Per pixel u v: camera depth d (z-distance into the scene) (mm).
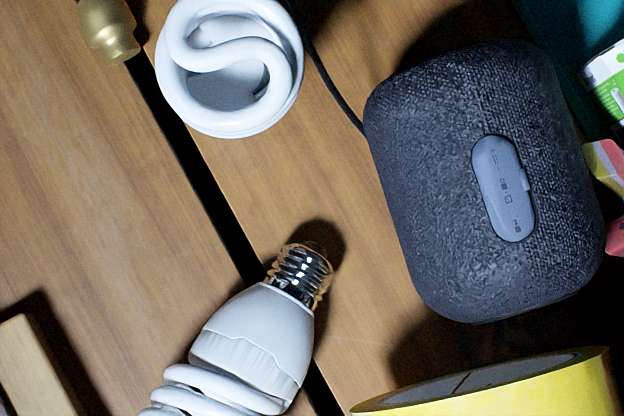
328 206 606
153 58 610
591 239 538
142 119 608
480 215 527
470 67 531
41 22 610
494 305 536
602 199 606
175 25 506
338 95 566
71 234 605
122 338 602
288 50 514
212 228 605
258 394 552
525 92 534
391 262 605
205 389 551
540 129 534
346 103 571
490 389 498
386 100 545
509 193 526
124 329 602
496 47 539
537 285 531
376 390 601
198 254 604
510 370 584
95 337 602
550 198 530
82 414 587
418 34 611
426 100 532
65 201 606
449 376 589
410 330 603
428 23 611
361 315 603
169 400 553
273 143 607
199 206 606
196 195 606
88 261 604
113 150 607
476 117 528
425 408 504
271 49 503
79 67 609
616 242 584
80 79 609
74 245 605
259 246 605
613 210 606
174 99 511
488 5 611
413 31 611
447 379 587
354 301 603
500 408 498
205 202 722
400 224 554
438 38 610
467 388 587
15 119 608
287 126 608
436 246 538
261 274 1283
